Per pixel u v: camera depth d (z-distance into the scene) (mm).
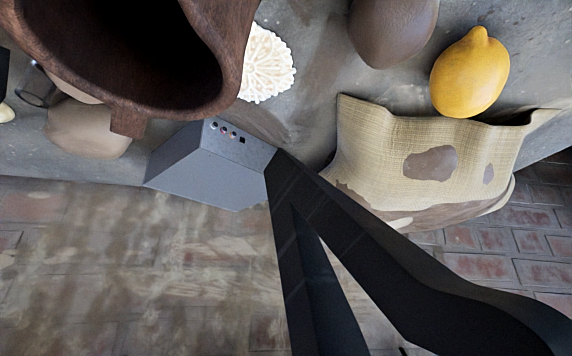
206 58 229
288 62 380
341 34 350
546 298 910
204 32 142
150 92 212
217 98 191
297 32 348
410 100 452
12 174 679
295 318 75
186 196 608
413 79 414
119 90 201
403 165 456
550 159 1163
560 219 1050
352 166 478
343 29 344
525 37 363
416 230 624
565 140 558
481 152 436
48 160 622
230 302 698
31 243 663
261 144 539
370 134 431
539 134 539
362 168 462
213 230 758
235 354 663
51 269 654
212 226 761
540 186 1095
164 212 748
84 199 721
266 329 696
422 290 53
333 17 332
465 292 53
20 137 550
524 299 55
